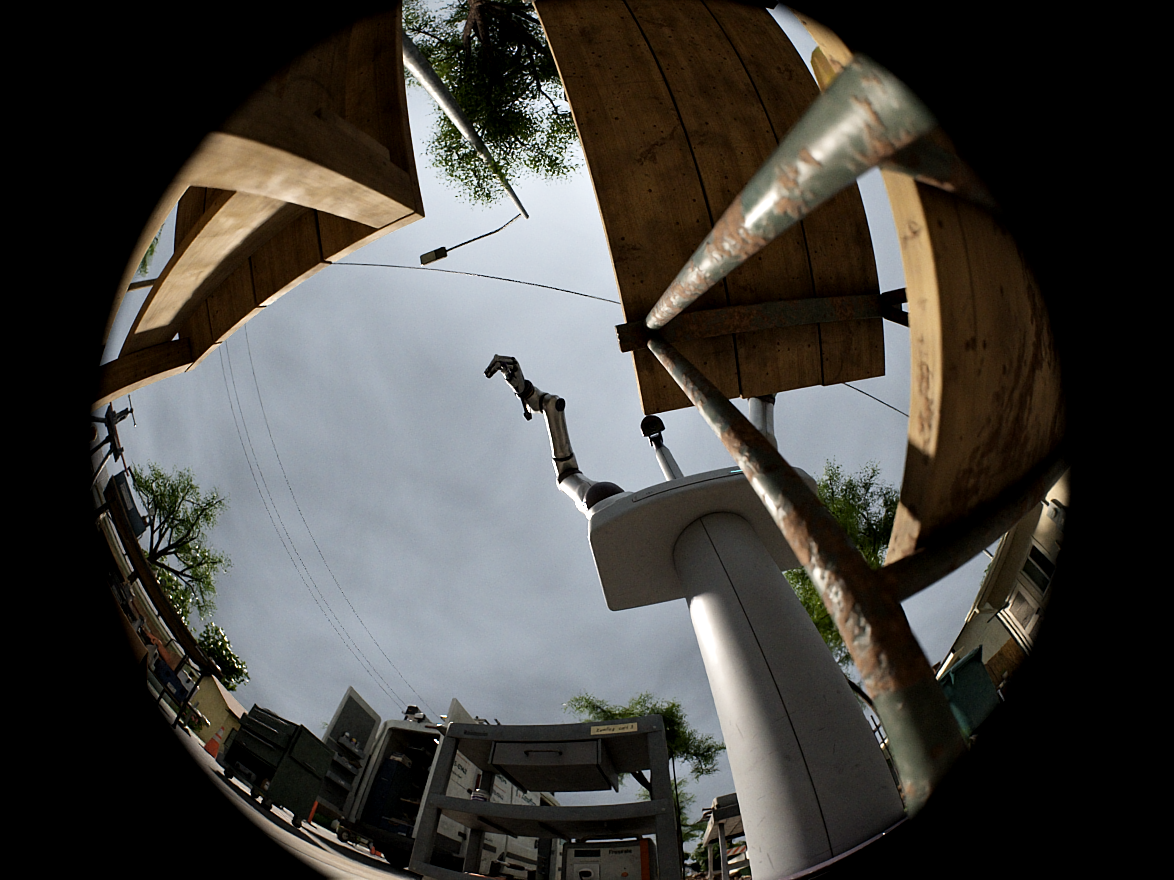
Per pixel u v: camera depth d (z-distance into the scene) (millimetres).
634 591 716
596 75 363
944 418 87
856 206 413
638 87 370
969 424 87
